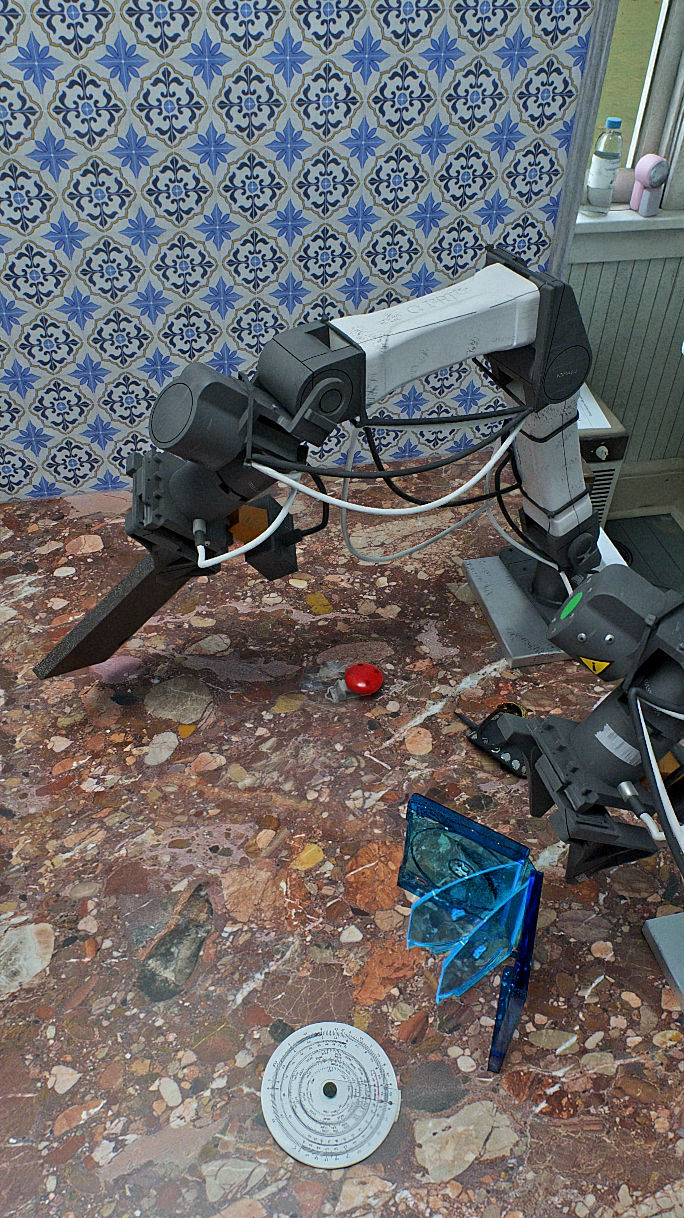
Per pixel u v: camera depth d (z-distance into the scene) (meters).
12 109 0.987
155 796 0.950
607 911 0.870
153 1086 0.745
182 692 1.056
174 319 1.184
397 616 1.160
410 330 0.754
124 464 1.310
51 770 0.970
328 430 0.741
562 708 1.055
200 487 0.777
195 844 0.910
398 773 0.981
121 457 1.302
